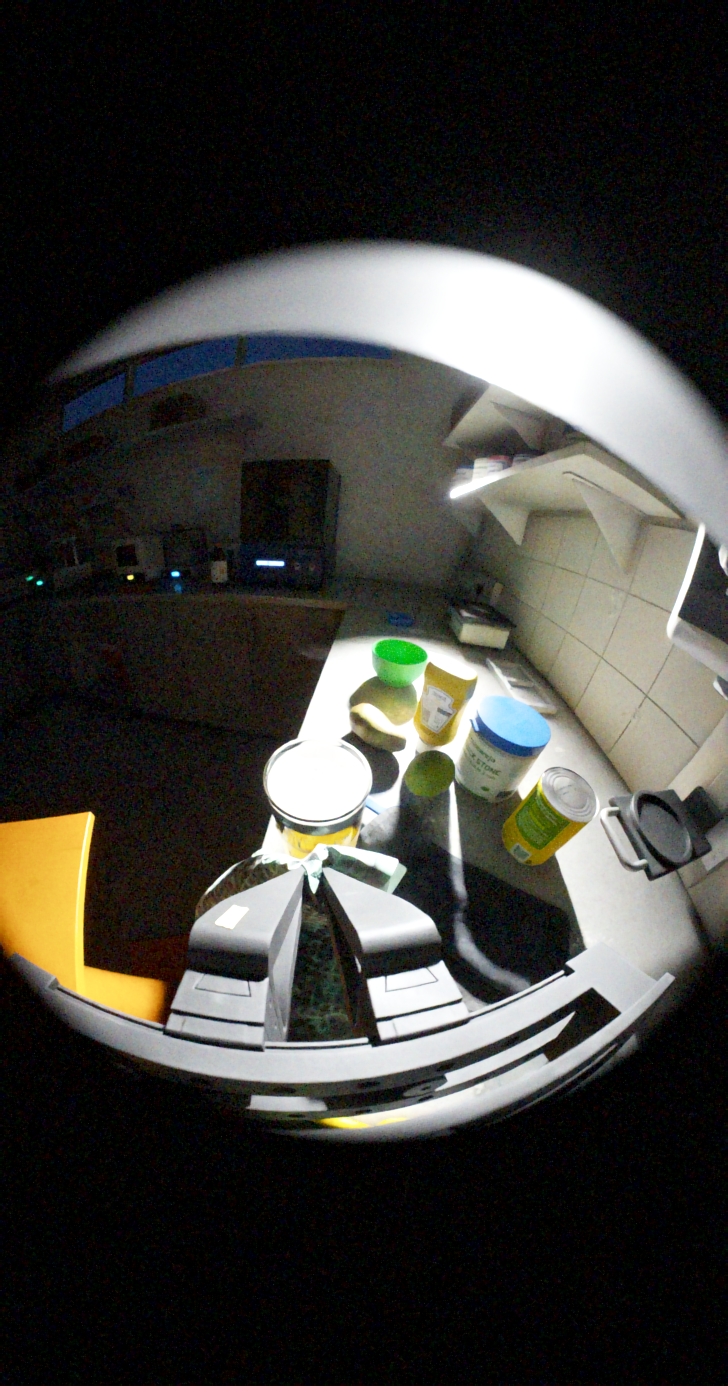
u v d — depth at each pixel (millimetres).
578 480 315
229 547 1430
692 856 144
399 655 611
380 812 292
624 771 372
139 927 610
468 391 711
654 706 324
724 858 132
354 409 1029
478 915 203
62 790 945
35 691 1341
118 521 1310
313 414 1045
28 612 1068
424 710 375
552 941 173
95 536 1345
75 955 95
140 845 891
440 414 1016
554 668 644
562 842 223
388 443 1135
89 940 474
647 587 336
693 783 217
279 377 901
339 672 586
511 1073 74
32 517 1126
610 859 248
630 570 374
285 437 1118
